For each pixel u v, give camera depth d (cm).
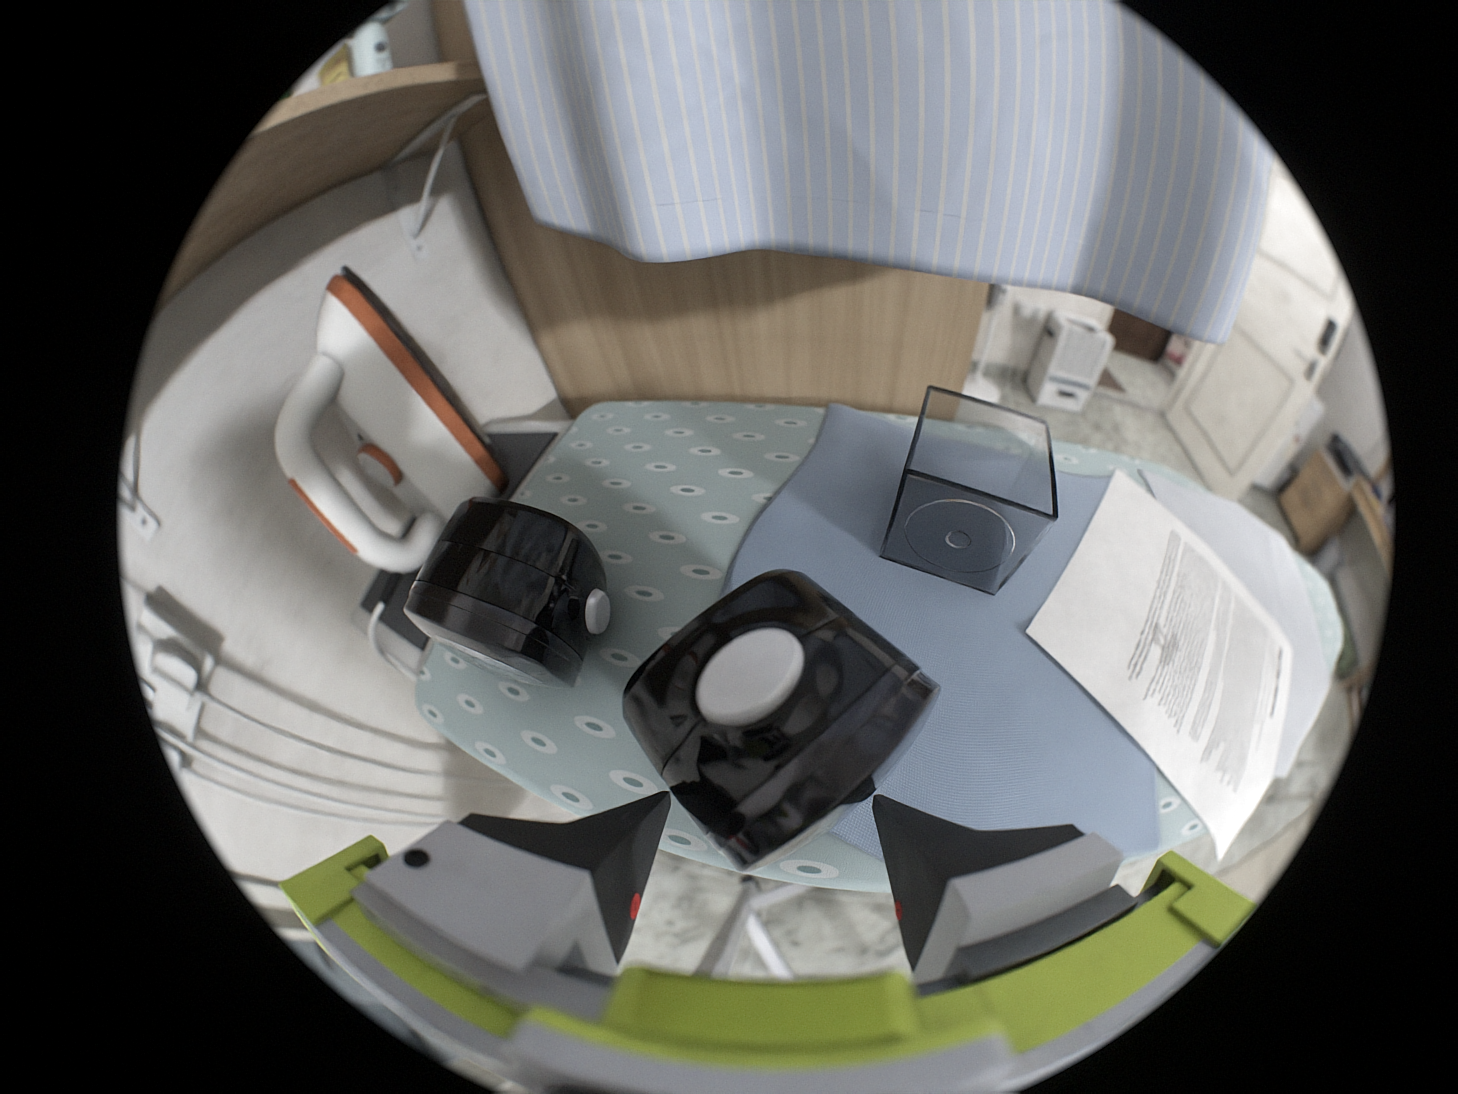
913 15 5.0
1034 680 16.0
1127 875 41.2
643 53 7.7
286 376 15.5
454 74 8.2
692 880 66.9
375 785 23.5
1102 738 13.1
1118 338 203.1
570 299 41.3
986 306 36.1
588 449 31.7
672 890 65.0
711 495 26.7
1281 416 58.8
